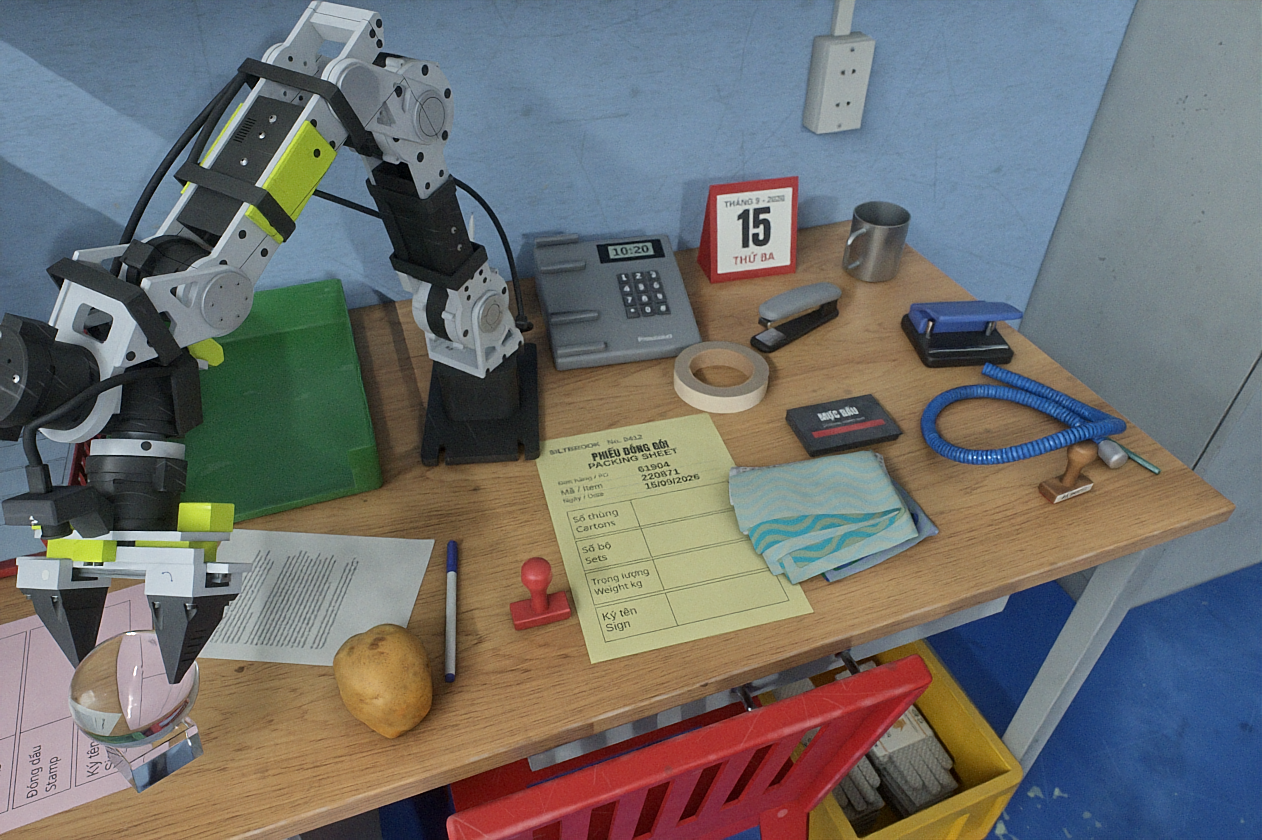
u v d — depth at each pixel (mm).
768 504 845
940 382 1050
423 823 1376
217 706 704
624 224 1238
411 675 664
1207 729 1516
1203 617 1702
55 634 603
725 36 1117
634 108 1134
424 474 917
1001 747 1272
